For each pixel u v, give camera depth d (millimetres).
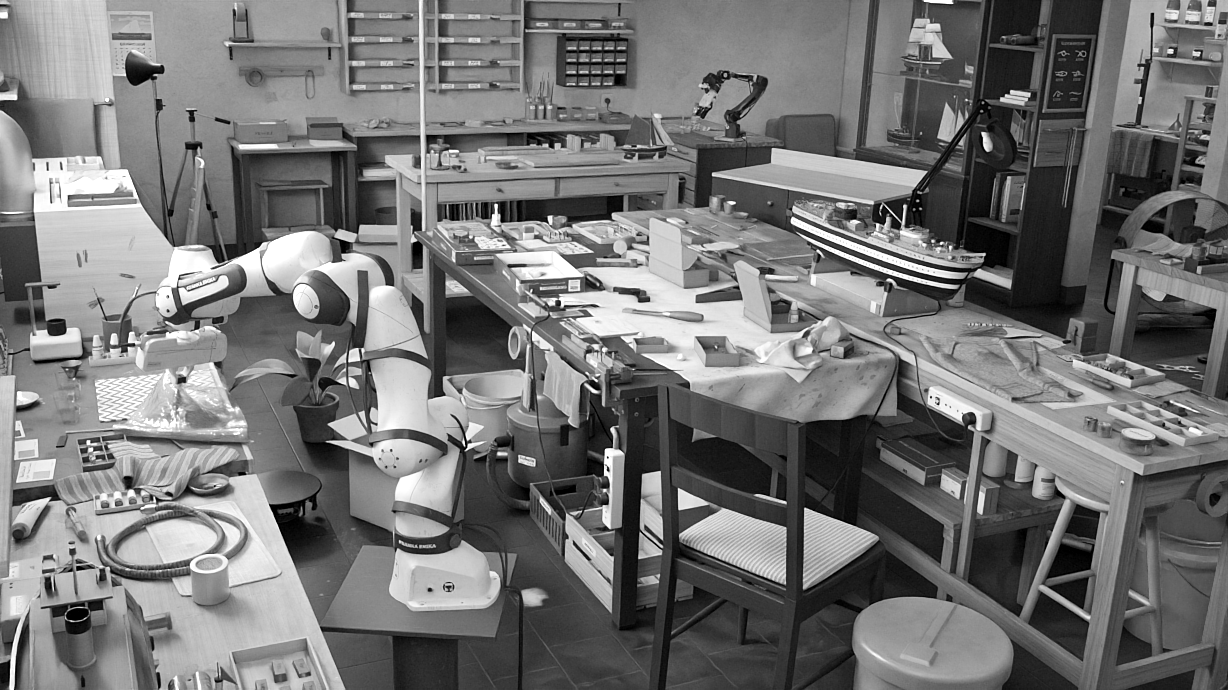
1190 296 4608
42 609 1659
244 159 6846
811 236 4266
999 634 2783
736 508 2790
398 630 2314
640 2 8070
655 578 3782
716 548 2968
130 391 2895
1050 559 3427
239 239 7381
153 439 2631
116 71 6876
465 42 7499
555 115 8051
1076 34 6635
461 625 2339
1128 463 2826
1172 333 6621
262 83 7149
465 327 6293
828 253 4179
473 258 4438
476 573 2411
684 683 3253
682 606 3641
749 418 2676
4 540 1258
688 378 3315
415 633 2312
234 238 7421
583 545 3731
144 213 3224
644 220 5219
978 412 3270
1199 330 6696
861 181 5817
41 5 4398
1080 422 3034
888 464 3864
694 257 4195
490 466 4301
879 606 2888
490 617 2371
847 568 2943
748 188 5790
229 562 2151
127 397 2856
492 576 2510
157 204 7180
